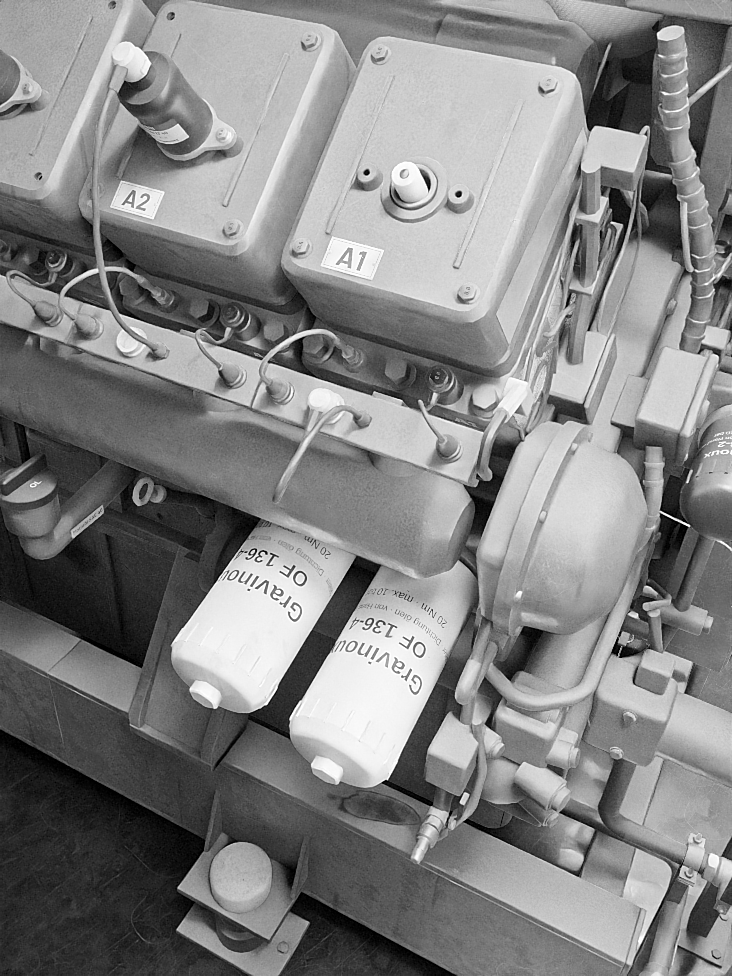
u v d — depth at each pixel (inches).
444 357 34.59
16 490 48.68
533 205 30.37
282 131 33.24
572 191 33.73
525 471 36.67
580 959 57.34
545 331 35.28
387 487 38.10
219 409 41.31
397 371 35.25
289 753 65.62
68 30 37.00
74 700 70.40
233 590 43.29
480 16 38.68
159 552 65.31
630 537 36.65
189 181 33.98
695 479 39.25
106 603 76.70
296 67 33.59
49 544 51.61
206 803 69.35
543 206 31.30
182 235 33.67
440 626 44.39
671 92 29.72
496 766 44.98
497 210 30.31
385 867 62.29
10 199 36.99
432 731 65.61
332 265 31.61
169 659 64.32
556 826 79.90
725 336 39.83
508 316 31.73
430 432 33.18
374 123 32.12
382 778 41.81
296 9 41.07
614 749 47.32
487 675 43.91
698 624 49.90
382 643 42.98
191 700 63.90
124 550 71.39
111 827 77.44
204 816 70.63
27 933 70.16
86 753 74.35
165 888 73.56
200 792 68.86
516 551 35.70
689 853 60.02
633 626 59.14
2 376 44.64
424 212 30.85
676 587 57.56
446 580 45.34
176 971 68.60
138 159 34.82
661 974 57.92
